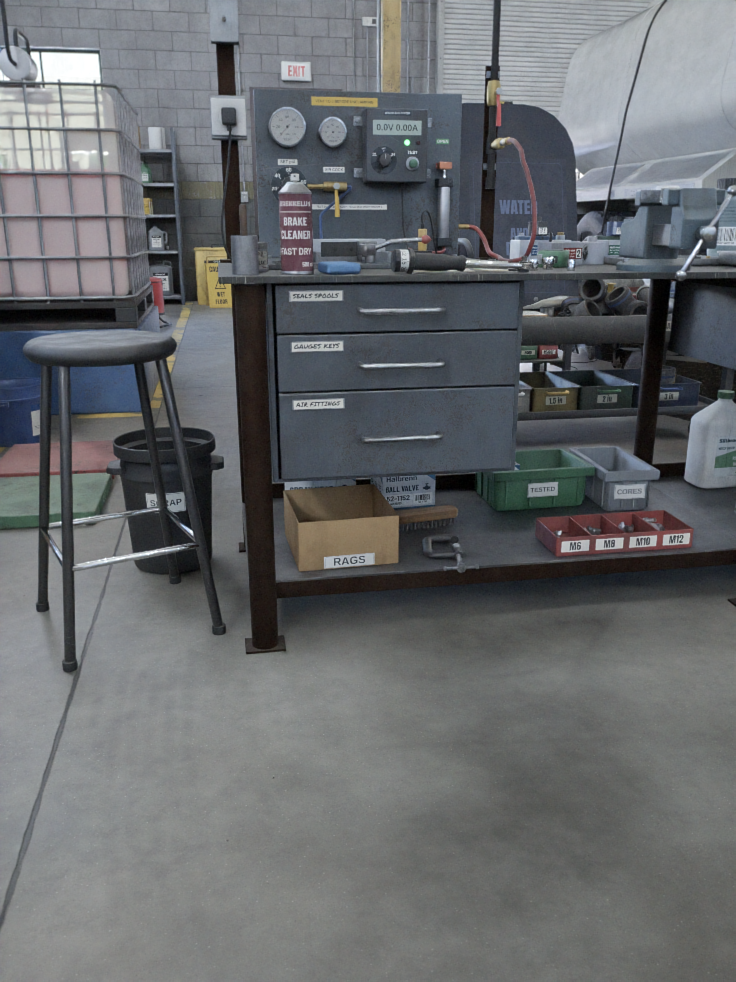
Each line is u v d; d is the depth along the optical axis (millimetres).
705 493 2526
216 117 2076
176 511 2238
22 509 2695
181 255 9826
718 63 5707
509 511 2367
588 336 3431
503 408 1835
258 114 2120
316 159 2176
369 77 10034
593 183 7725
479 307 1758
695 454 2572
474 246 3786
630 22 7172
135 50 9520
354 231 2246
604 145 7556
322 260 1960
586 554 2055
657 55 6553
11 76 3969
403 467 1835
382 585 1961
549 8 10103
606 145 7523
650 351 2516
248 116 9930
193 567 2321
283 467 1787
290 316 1695
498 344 1789
